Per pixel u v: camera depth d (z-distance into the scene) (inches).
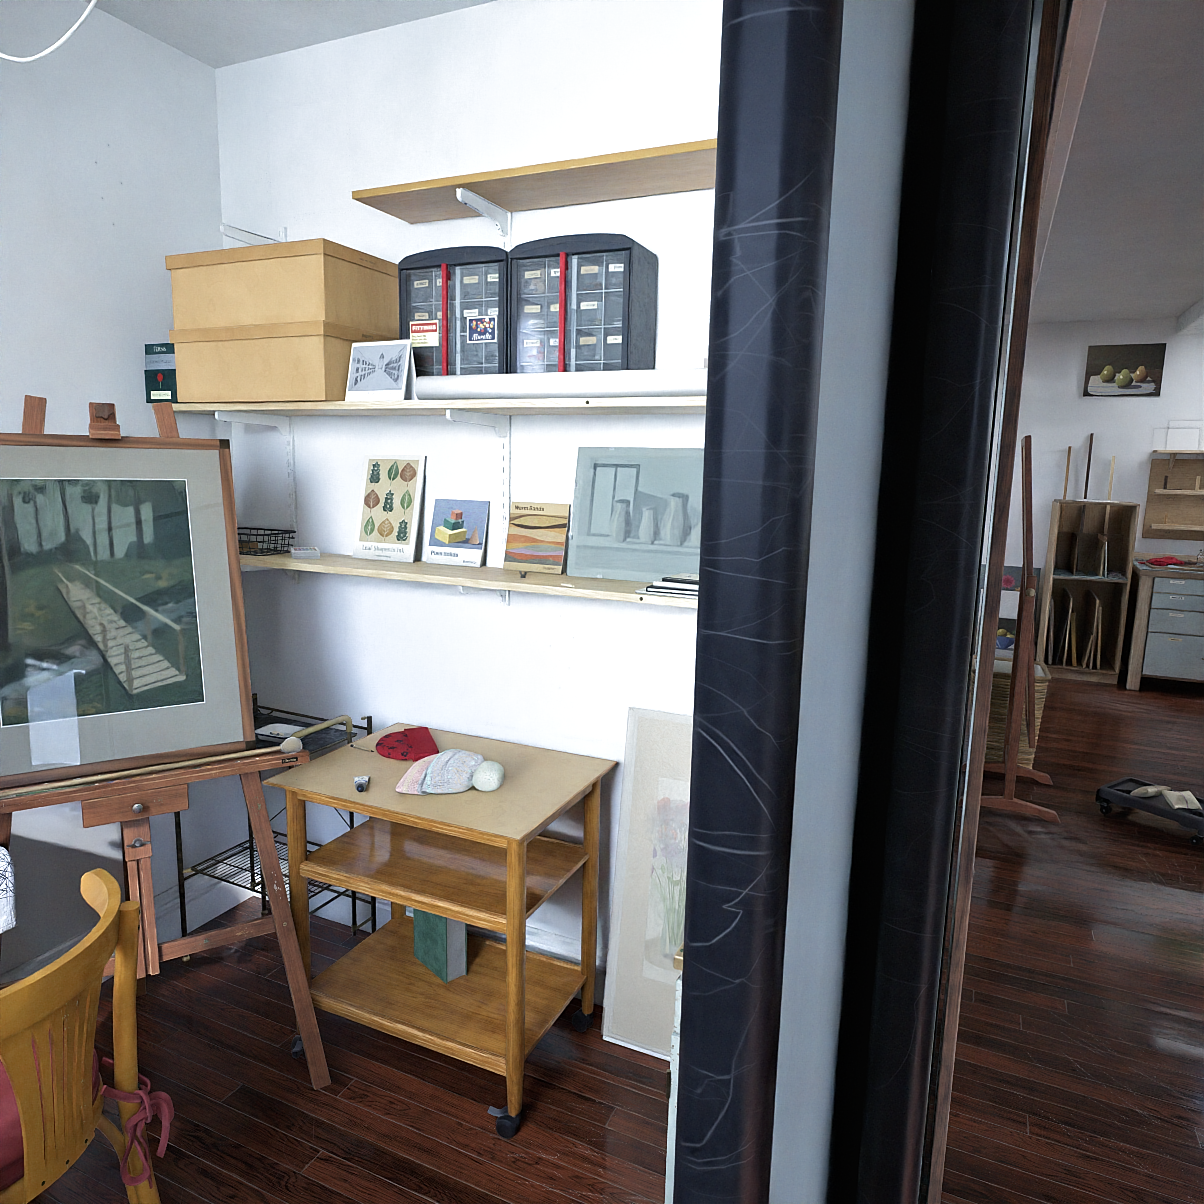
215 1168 70.77
